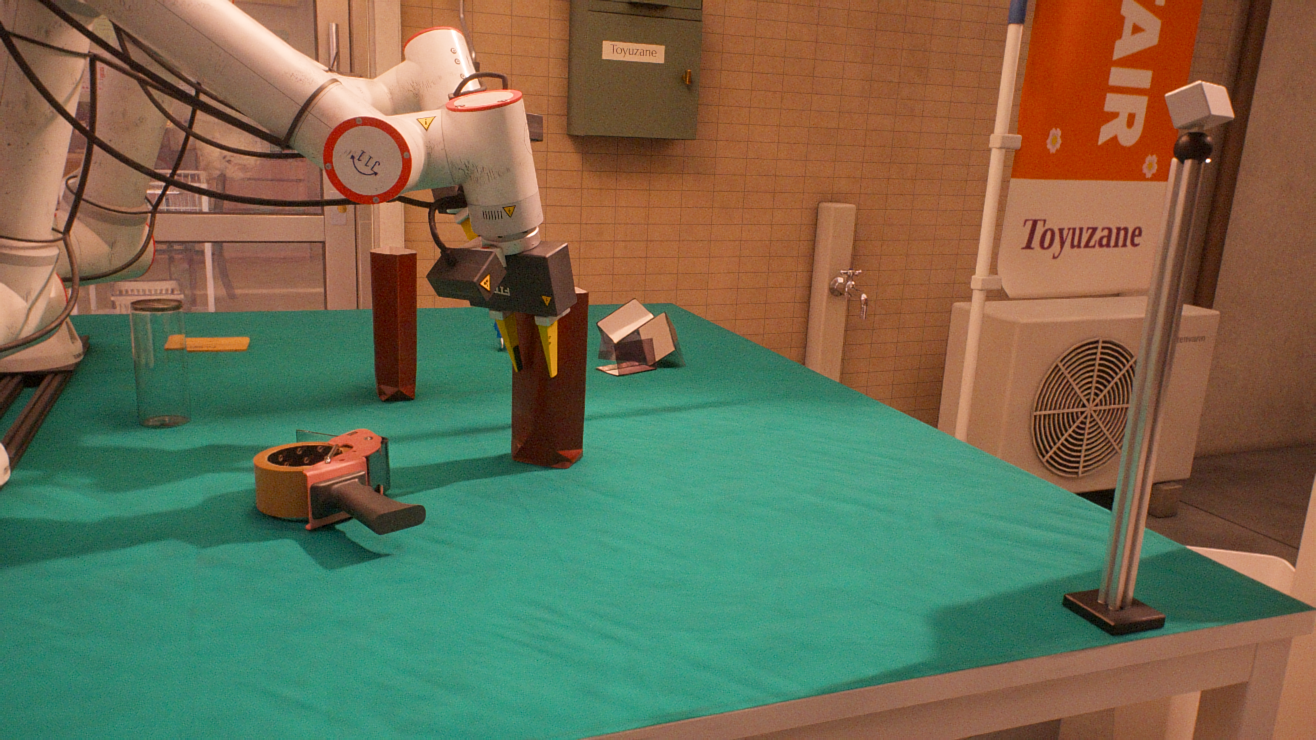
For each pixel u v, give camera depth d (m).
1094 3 1.741
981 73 3.033
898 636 0.865
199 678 0.754
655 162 2.693
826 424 1.470
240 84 0.921
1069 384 2.932
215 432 1.305
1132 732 1.762
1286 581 1.764
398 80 1.296
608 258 2.706
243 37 0.917
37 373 1.455
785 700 0.760
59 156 1.087
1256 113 3.512
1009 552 1.051
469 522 1.058
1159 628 0.905
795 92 2.806
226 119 0.934
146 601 0.864
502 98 1.053
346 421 1.376
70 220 1.138
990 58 3.032
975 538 1.083
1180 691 0.935
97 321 1.900
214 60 0.913
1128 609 0.911
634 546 1.018
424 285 2.531
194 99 0.928
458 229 2.530
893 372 3.173
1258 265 3.700
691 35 2.507
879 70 2.894
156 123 1.510
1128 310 3.042
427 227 2.499
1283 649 0.973
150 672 0.760
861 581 0.966
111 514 1.038
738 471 1.253
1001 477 1.280
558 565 0.967
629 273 2.741
